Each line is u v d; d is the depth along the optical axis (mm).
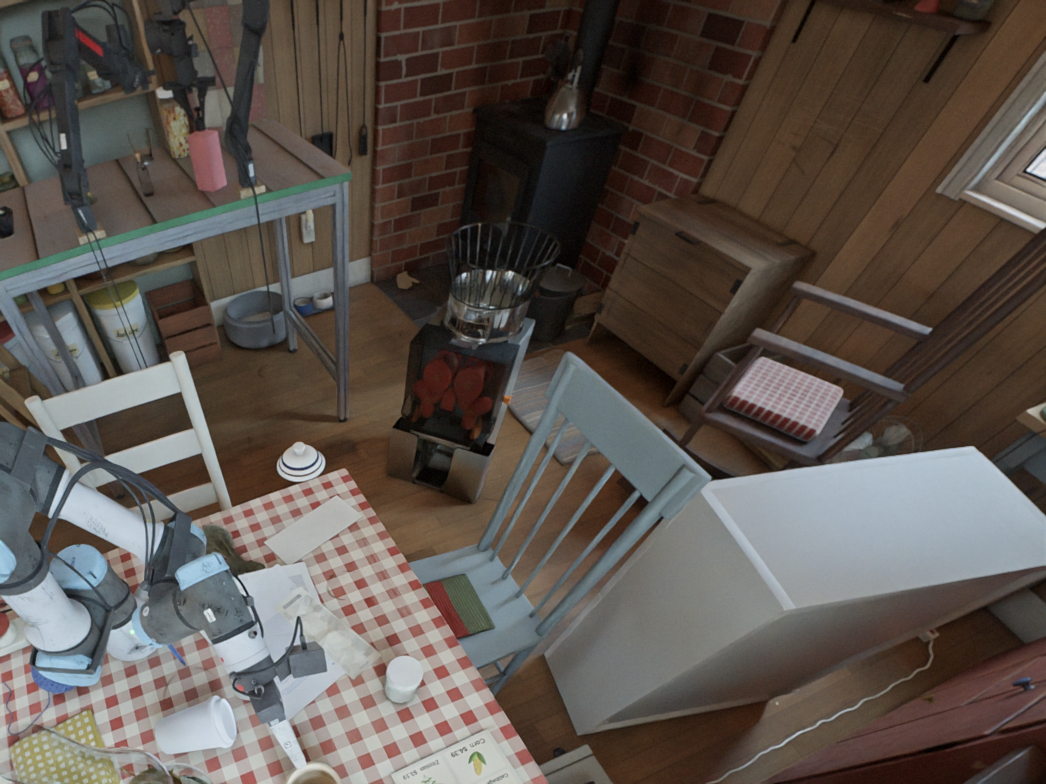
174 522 564
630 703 1154
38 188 1523
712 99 1596
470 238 2316
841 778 959
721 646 858
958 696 1040
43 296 2060
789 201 1562
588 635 1285
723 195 1741
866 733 1169
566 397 809
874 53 1195
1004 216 1114
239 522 914
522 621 1109
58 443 447
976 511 776
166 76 1713
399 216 2433
